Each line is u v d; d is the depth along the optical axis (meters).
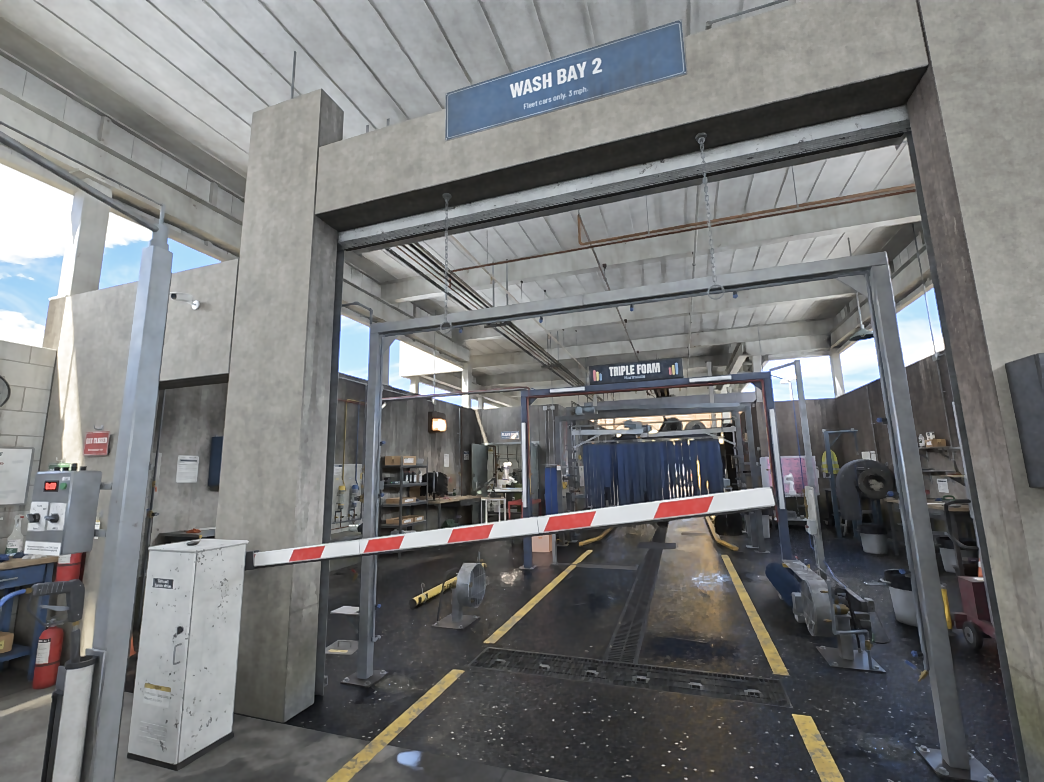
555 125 2.741
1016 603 1.840
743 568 6.584
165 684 2.404
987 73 2.054
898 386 2.494
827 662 3.391
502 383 17.773
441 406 10.586
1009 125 1.997
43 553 1.898
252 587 2.955
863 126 2.431
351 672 3.413
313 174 3.341
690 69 2.517
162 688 2.405
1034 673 1.770
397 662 3.577
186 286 3.612
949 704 2.230
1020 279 1.904
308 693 2.919
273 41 3.948
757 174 5.895
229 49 4.013
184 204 5.349
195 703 2.422
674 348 12.878
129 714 2.869
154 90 4.422
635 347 13.279
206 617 2.511
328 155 3.321
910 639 3.822
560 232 7.244
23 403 3.812
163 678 2.414
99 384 3.782
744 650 3.669
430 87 4.457
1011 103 2.007
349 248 3.557
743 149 2.618
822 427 11.335
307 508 3.023
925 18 2.171
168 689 2.391
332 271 3.415
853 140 2.487
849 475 8.513
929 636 2.297
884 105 2.376
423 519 8.706
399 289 8.898
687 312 9.920
